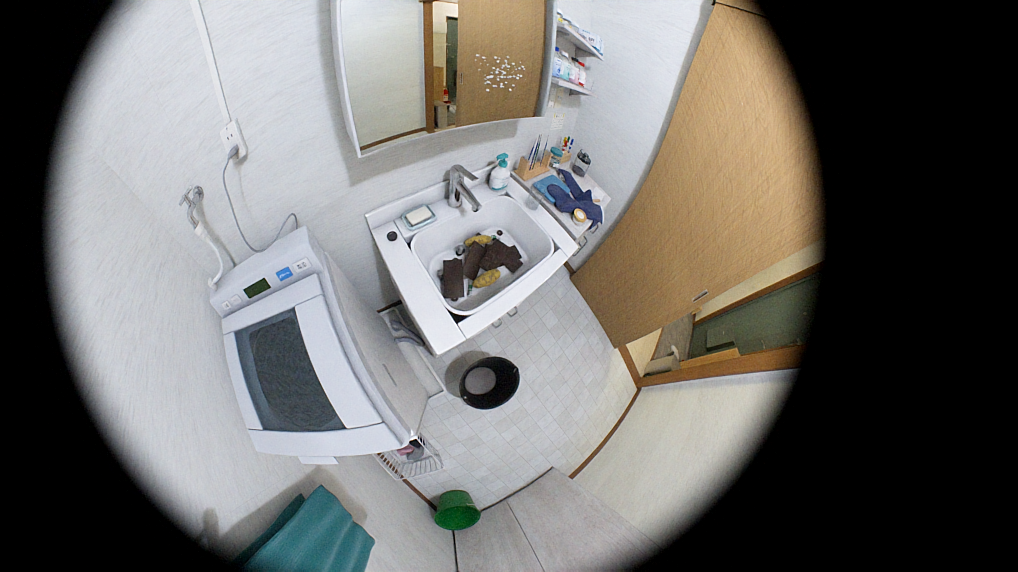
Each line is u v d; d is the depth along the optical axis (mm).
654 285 536
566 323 1122
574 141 934
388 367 503
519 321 1181
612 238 860
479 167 747
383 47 209
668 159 320
